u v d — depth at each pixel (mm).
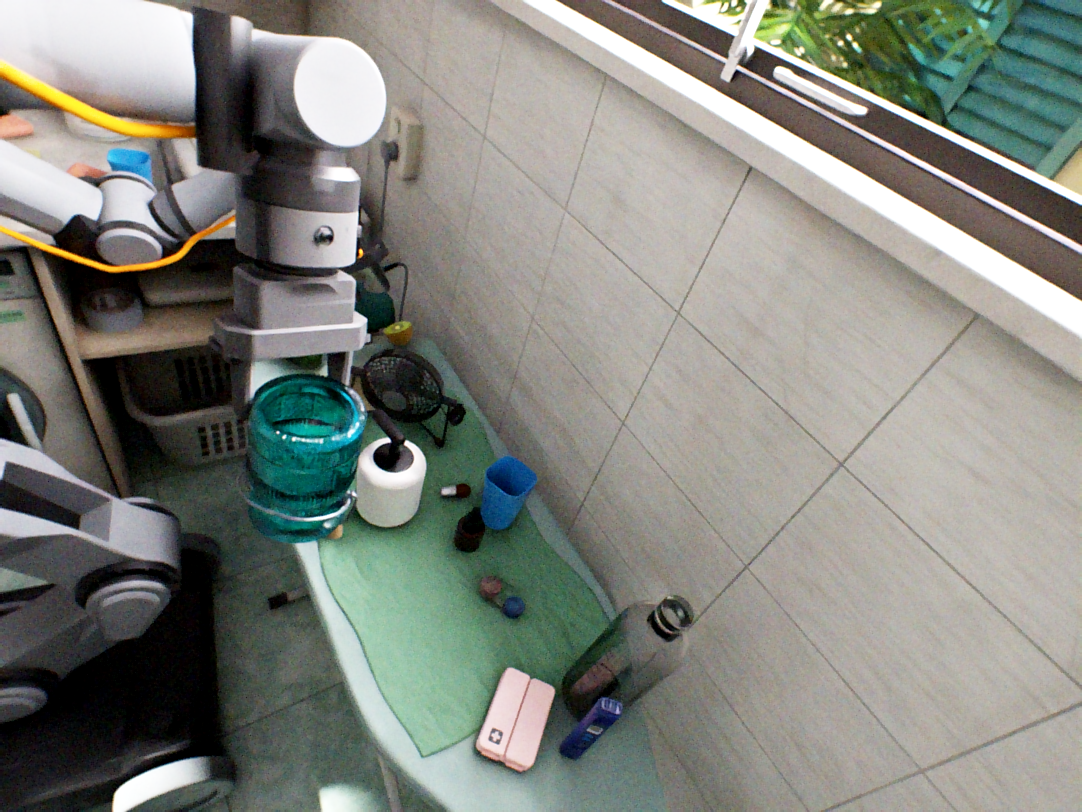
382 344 1063
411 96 1104
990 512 450
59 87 298
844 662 586
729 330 618
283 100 359
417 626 698
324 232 413
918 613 513
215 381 1974
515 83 831
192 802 1125
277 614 1474
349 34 1290
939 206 495
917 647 520
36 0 280
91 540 823
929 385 467
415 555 767
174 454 1649
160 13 321
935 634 504
